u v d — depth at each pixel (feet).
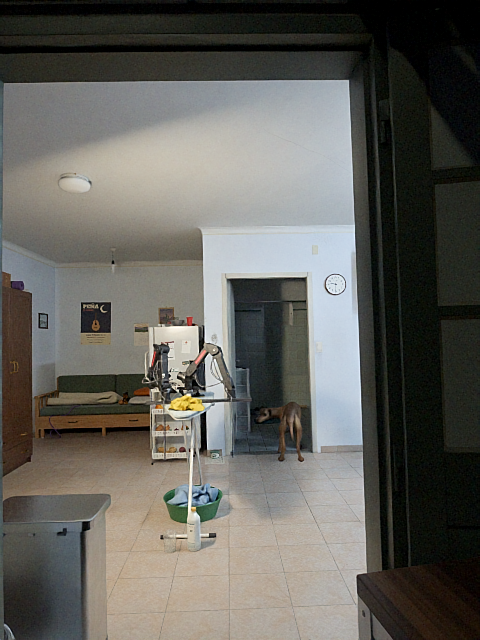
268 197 12.772
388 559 3.218
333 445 15.944
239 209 13.890
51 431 19.210
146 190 11.921
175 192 12.143
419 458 2.930
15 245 18.026
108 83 6.921
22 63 3.476
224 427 15.860
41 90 7.056
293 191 12.297
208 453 15.780
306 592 7.176
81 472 14.156
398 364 3.174
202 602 6.970
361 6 3.323
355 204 3.723
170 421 16.007
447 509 2.880
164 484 12.810
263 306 26.853
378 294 3.319
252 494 11.806
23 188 11.506
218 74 3.699
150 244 18.606
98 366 22.307
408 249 2.999
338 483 12.515
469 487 2.856
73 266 22.490
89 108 7.650
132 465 14.842
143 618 6.592
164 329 16.159
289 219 15.204
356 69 3.595
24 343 15.244
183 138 8.896
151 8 3.273
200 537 8.791
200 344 17.295
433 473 2.907
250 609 6.757
